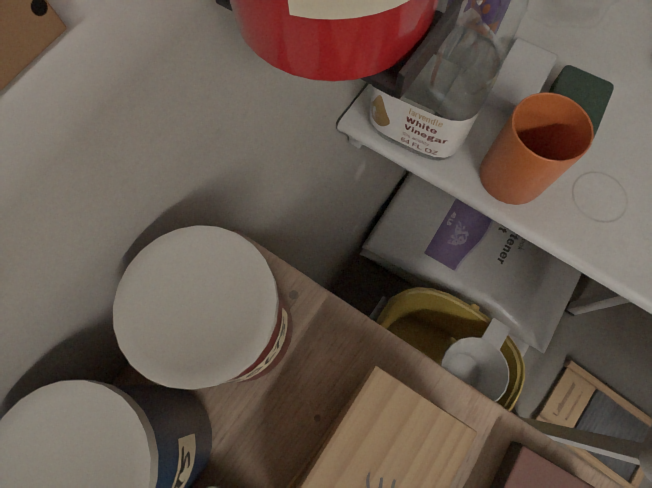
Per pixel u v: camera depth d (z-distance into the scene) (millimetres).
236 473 356
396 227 1164
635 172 479
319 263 929
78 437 240
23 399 246
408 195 1196
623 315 1276
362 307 1303
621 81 518
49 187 208
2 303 222
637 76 520
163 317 260
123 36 196
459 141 444
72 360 310
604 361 1236
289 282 407
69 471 234
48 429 241
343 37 174
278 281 407
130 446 237
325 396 374
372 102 457
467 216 1151
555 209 467
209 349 254
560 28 546
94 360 338
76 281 266
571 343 1254
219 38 254
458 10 207
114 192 251
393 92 205
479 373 1079
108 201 251
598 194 471
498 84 491
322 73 195
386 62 196
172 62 232
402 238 1149
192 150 295
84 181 226
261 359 294
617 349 1245
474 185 478
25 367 267
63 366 304
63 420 243
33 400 245
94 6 175
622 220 461
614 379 1219
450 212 1156
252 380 373
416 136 451
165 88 239
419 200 1185
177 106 256
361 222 1110
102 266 280
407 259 1132
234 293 264
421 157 490
